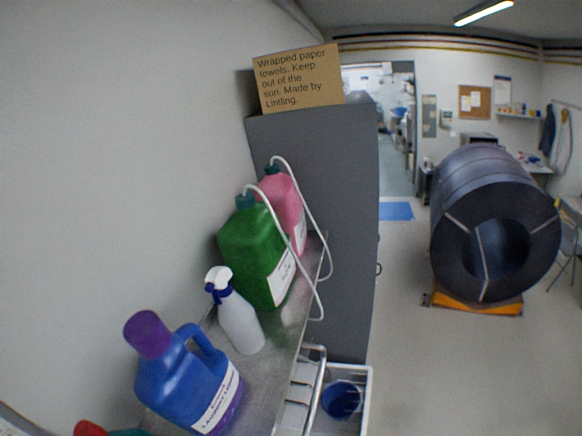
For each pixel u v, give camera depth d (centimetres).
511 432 78.6
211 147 64.8
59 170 26.3
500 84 228.2
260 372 47.0
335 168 82.2
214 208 66.9
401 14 194.2
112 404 30.3
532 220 118.3
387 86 710.1
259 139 84.1
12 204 19.4
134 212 41.1
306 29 188.4
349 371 140.3
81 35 24.7
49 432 17.1
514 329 141.9
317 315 127.4
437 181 205.3
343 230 94.5
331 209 91.2
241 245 51.4
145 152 43.0
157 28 40.4
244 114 82.7
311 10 180.7
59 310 25.4
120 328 36.0
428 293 207.3
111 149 35.3
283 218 69.8
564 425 56.1
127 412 32.8
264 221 54.9
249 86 85.7
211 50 60.9
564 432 52.0
